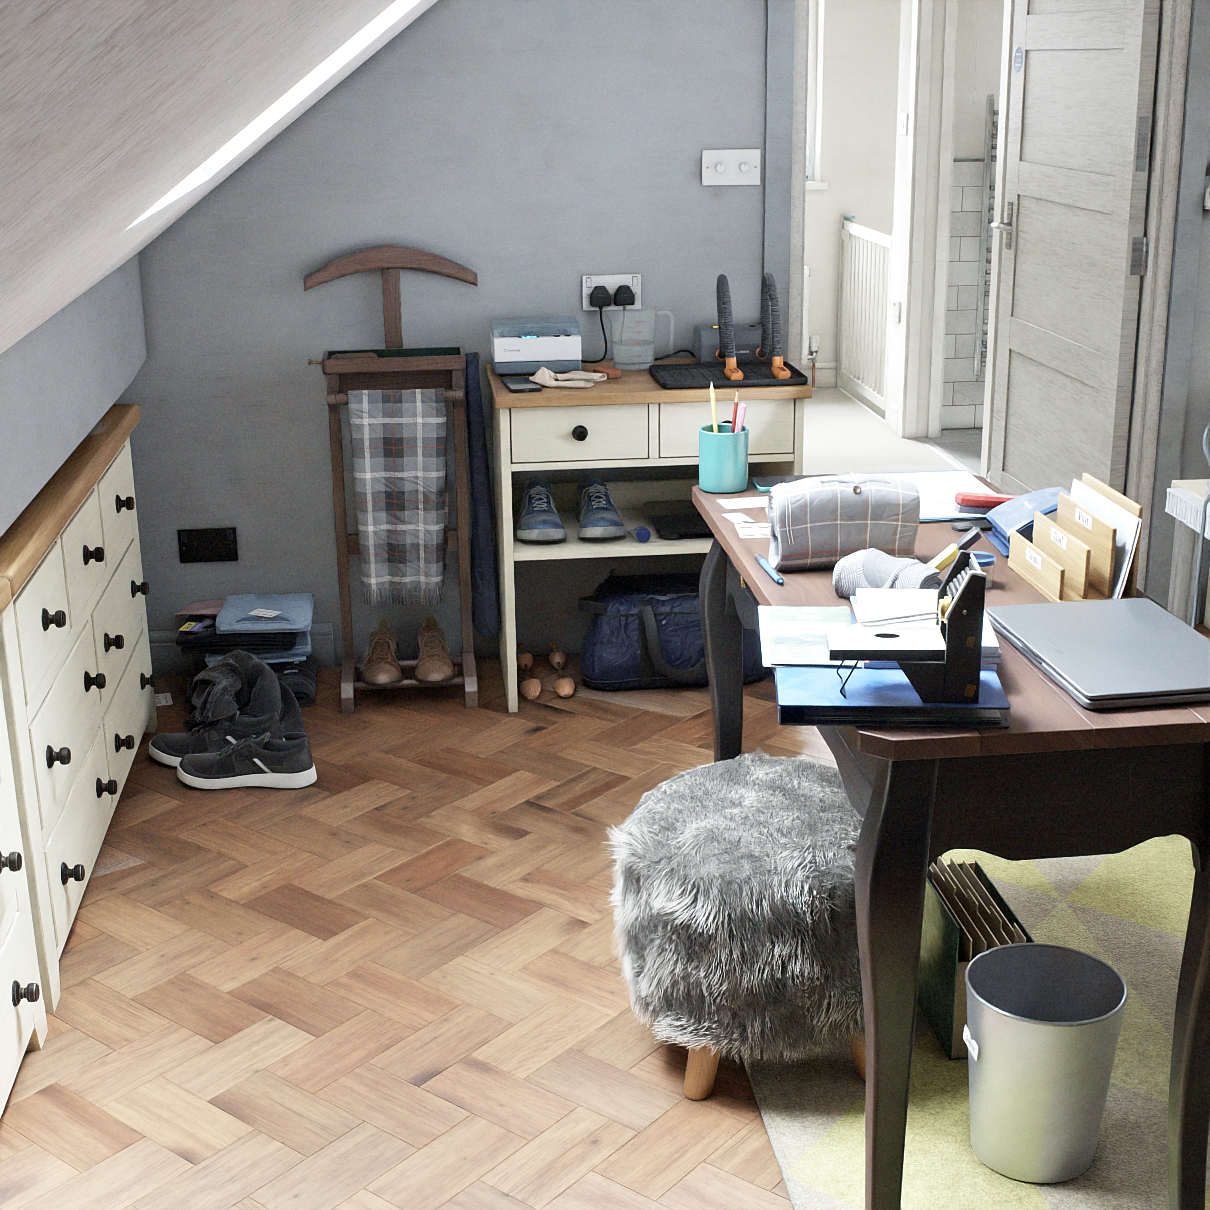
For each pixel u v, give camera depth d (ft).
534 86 13.436
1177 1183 6.718
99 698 11.088
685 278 14.034
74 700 10.237
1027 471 17.453
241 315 13.709
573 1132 8.245
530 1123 8.319
